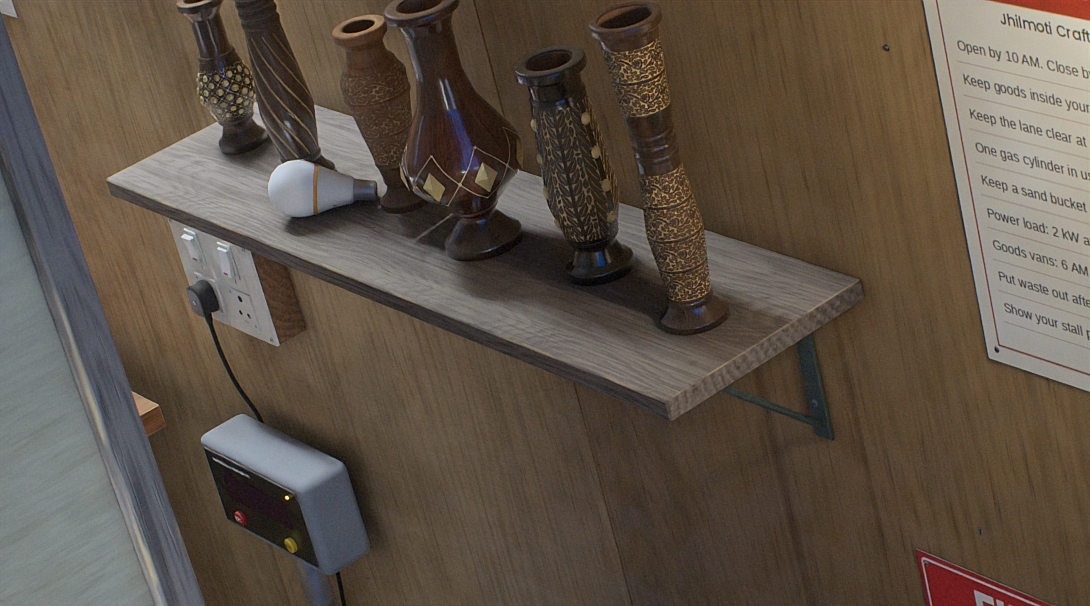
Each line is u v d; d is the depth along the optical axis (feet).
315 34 10.325
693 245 8.199
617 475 10.083
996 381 8.078
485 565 11.275
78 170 12.677
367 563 12.184
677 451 9.673
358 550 11.746
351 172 9.928
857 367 8.592
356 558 11.756
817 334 8.678
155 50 11.460
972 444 8.311
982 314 7.973
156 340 12.886
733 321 8.307
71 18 11.965
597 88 9.008
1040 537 8.261
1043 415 7.980
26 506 3.873
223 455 11.960
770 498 9.340
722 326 8.296
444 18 8.742
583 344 8.397
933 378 8.311
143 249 12.513
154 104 11.710
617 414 9.879
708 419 9.415
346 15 10.076
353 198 9.625
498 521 11.001
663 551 10.077
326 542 11.632
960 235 7.896
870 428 8.690
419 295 8.942
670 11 8.494
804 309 8.271
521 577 11.071
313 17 10.276
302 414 11.992
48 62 12.376
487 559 11.235
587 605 10.738
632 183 9.106
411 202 9.516
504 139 8.920
